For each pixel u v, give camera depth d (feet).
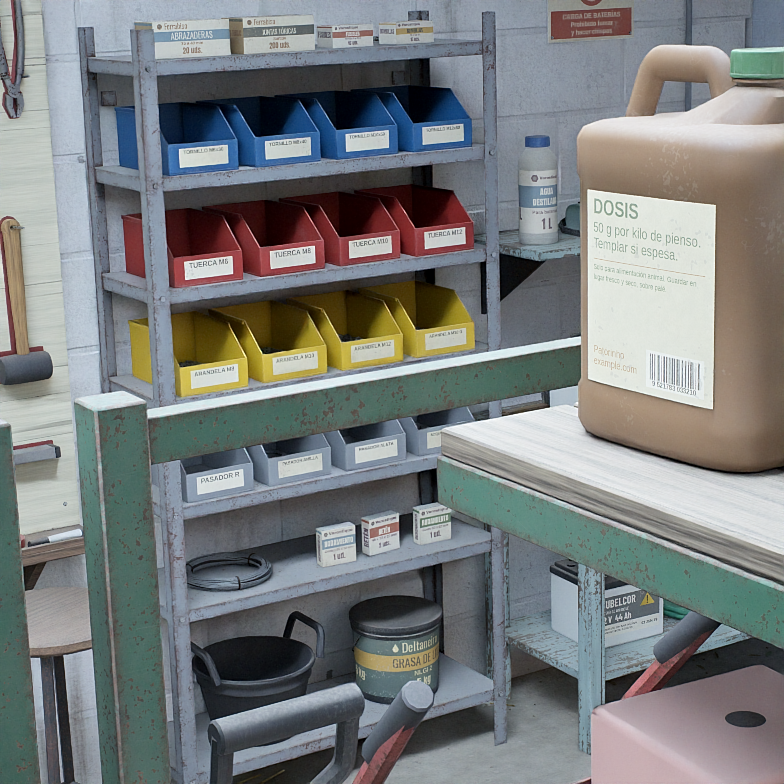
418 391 4.577
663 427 4.199
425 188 13.129
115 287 11.953
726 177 3.929
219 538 13.149
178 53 11.384
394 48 12.038
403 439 12.719
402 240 12.598
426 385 4.587
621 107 14.408
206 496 11.959
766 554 3.619
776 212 3.955
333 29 12.004
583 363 4.424
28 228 11.804
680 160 4.013
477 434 4.520
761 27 14.884
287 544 13.288
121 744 4.275
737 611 3.705
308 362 12.193
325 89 12.926
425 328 13.427
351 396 4.472
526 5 13.720
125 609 4.214
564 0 13.879
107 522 4.147
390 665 13.210
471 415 13.060
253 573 12.413
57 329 12.044
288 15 11.824
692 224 4.023
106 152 12.130
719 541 3.735
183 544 11.864
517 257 13.496
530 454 4.325
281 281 11.906
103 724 4.339
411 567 12.914
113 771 4.330
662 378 4.181
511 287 13.621
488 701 13.532
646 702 4.817
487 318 12.851
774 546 3.609
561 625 14.095
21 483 12.112
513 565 14.678
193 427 4.250
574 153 14.232
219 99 12.323
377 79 13.142
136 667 4.258
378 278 13.464
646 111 4.363
